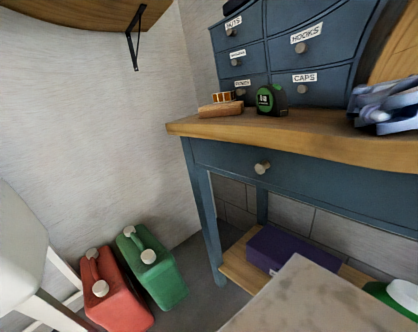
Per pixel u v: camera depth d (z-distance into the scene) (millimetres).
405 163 154
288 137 249
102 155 759
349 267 609
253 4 366
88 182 746
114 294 565
